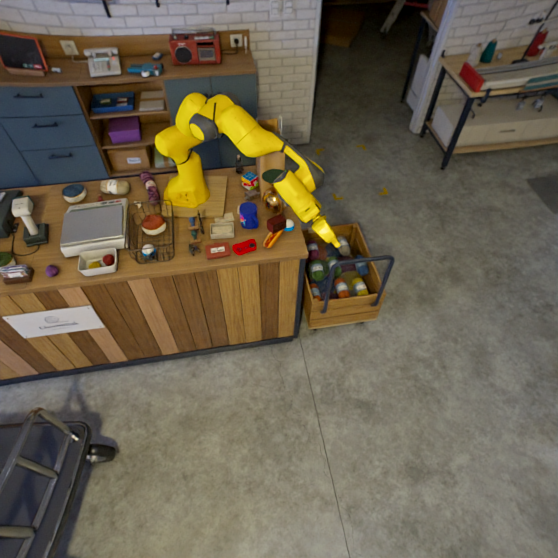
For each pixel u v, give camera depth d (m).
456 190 3.441
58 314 1.865
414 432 2.210
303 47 3.115
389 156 3.715
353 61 4.845
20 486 1.777
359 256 2.501
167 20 2.811
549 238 3.116
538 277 2.881
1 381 2.255
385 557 1.871
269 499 2.002
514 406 2.307
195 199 1.939
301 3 2.870
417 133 3.947
